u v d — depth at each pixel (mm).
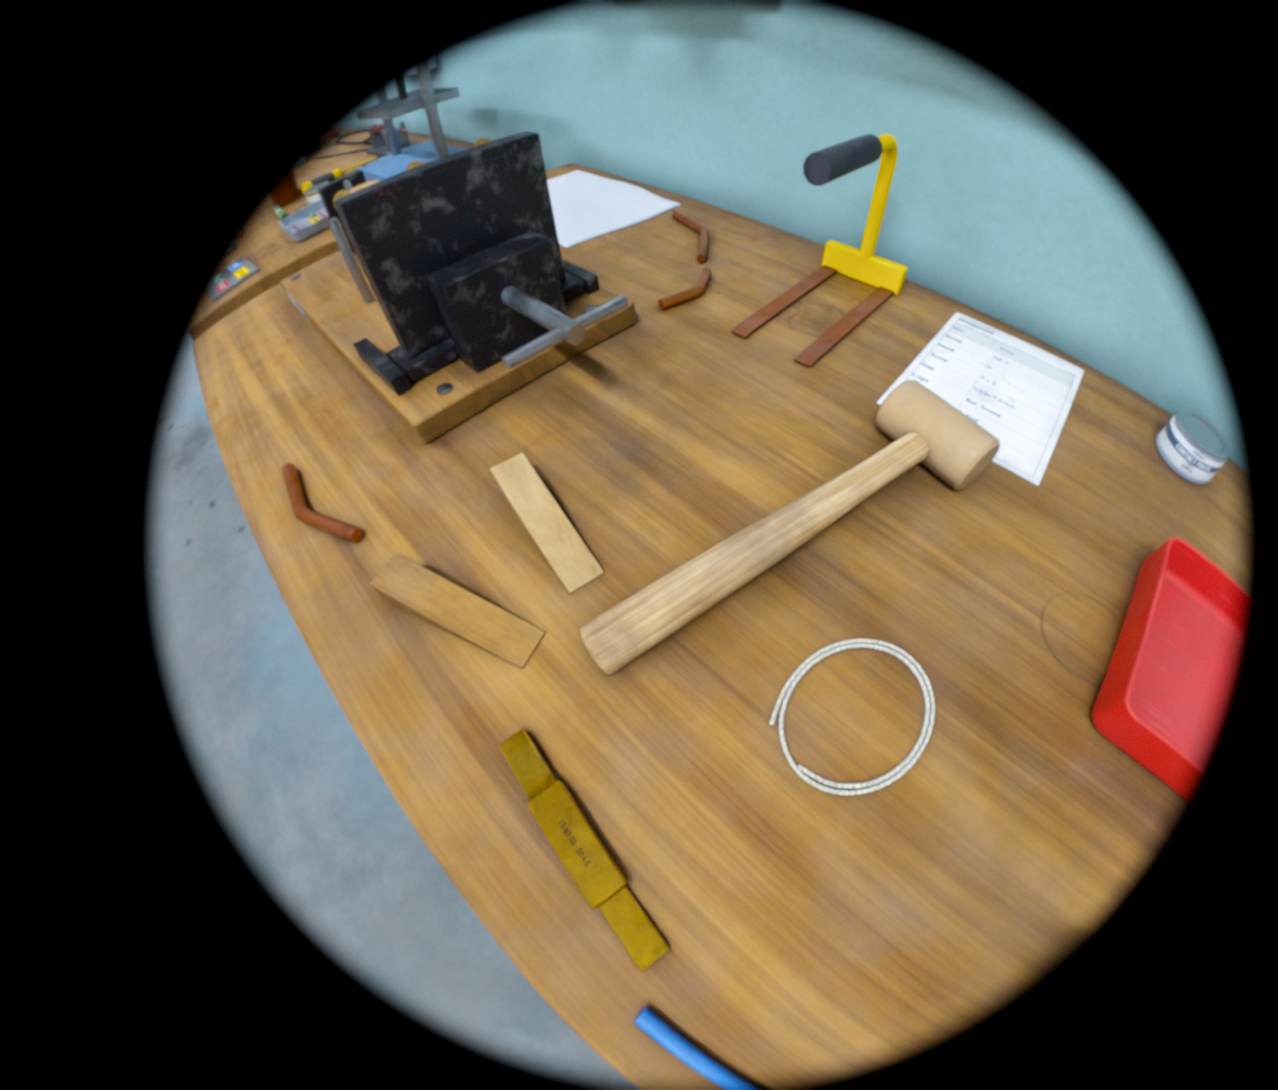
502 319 385
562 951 201
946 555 326
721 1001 191
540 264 380
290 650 1169
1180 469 371
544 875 220
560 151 808
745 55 494
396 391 380
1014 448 386
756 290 522
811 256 574
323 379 441
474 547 328
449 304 345
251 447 388
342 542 330
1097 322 436
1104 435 400
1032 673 277
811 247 589
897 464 335
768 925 209
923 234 508
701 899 215
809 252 580
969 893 213
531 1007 773
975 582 314
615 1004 189
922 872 220
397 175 304
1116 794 235
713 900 215
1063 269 430
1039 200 404
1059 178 377
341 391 429
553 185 724
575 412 406
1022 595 308
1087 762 246
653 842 230
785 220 615
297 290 509
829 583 313
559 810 229
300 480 364
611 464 372
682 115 607
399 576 290
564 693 272
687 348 458
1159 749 222
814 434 392
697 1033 183
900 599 307
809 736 259
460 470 369
